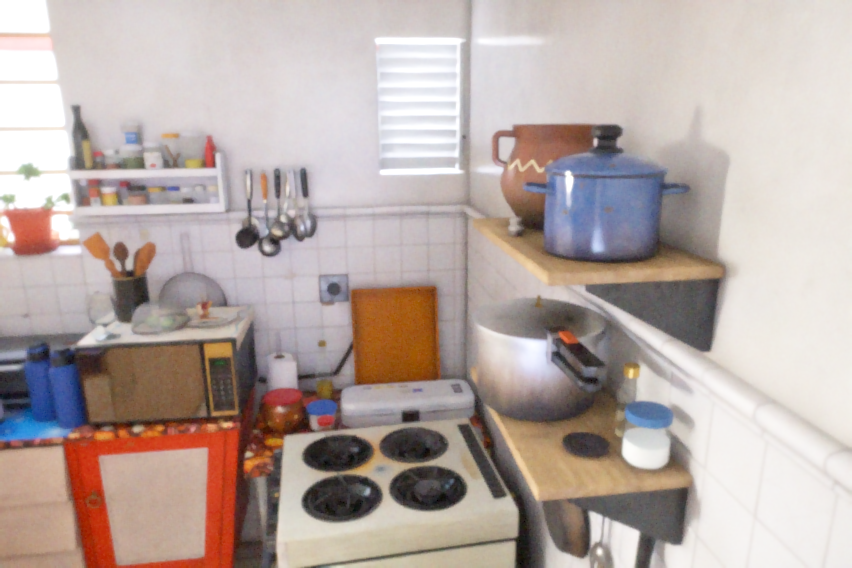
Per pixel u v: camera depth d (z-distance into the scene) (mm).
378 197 2396
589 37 1220
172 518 2114
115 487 2055
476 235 2303
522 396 1055
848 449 623
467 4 2254
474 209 2298
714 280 829
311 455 1816
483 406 2316
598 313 1135
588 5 1217
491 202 2080
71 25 2095
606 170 796
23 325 2330
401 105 2334
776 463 724
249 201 2287
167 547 2141
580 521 1305
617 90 1108
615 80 1114
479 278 2286
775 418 696
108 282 2332
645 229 826
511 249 947
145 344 1941
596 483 884
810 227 665
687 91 887
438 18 2253
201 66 2185
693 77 870
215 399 2014
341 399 2273
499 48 1891
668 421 892
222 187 2204
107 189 2158
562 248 856
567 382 1046
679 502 920
